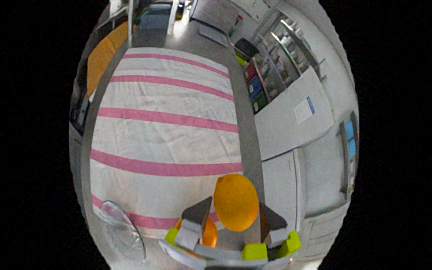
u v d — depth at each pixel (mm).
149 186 159
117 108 154
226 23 524
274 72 1652
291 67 1227
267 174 1172
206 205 116
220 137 279
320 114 488
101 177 87
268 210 99
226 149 276
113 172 116
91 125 84
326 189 489
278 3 939
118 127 149
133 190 136
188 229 79
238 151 295
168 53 283
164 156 195
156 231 132
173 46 306
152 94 218
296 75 1150
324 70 519
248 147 322
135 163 156
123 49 186
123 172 132
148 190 155
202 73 325
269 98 1406
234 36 2237
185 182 200
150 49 250
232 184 124
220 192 125
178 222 147
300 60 991
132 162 153
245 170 288
